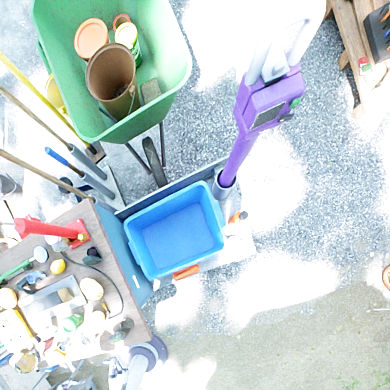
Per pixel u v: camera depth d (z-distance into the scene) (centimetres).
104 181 120.7
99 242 57.3
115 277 59.8
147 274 73.1
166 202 64.6
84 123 70.5
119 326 65.2
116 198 122.6
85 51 64.4
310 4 14.8
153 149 81.2
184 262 75.6
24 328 72.0
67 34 67.5
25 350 78.9
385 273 105.4
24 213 142.6
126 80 71.6
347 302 117.5
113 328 65.9
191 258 78.6
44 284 66.1
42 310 61.6
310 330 128.0
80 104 70.9
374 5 66.1
